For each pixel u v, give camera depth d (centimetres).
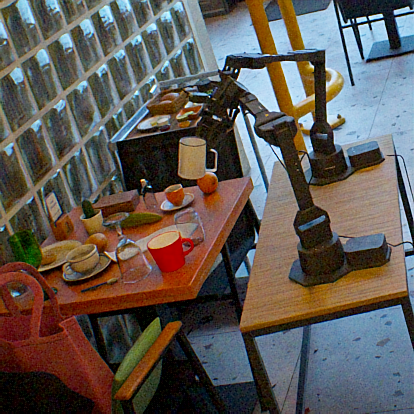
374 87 605.2
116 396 224.5
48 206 296.3
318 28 787.9
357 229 282.5
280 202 315.2
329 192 313.0
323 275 259.3
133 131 371.6
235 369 340.6
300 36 537.3
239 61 294.4
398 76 614.3
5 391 202.3
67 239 299.2
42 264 282.6
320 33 770.5
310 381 322.5
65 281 270.1
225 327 370.2
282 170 341.5
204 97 272.7
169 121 373.9
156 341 244.1
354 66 659.6
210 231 278.2
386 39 704.6
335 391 313.8
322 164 321.1
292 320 245.2
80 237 298.1
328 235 262.7
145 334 245.1
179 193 299.5
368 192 305.4
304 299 251.3
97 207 307.4
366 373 319.1
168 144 345.9
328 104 596.0
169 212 299.5
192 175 274.1
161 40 435.6
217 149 342.5
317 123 322.9
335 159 321.6
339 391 313.2
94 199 348.5
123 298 253.8
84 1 368.2
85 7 368.1
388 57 659.8
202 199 303.0
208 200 300.9
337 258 260.6
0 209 289.6
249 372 336.6
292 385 322.9
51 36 338.7
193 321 380.7
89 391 242.4
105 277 266.2
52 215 297.7
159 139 346.1
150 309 291.2
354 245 261.7
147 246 258.4
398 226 277.8
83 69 357.9
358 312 245.1
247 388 324.1
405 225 414.7
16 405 201.1
